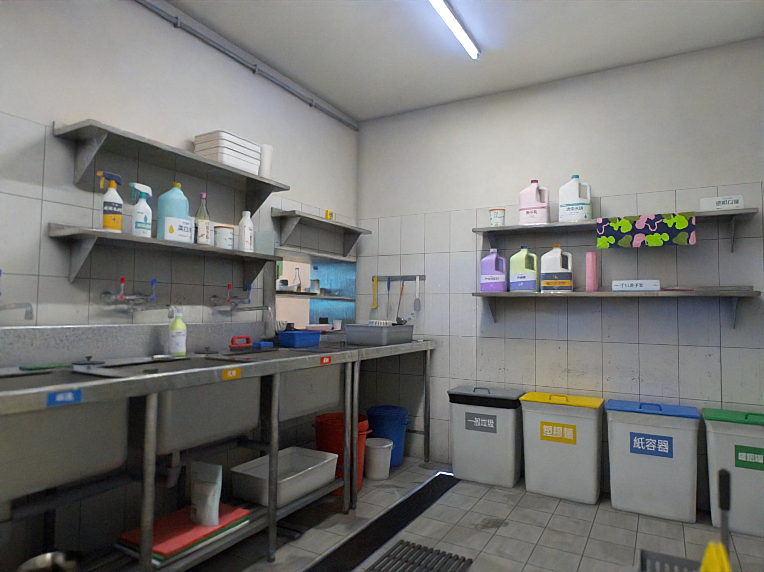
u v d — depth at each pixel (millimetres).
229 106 2790
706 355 2737
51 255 1965
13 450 1287
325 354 2380
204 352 2472
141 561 1578
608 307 2997
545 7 2446
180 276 2491
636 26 2598
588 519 2561
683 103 2853
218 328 2672
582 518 2573
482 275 3218
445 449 3475
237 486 2317
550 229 3060
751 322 2644
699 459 2729
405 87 3349
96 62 2133
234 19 2582
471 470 3104
